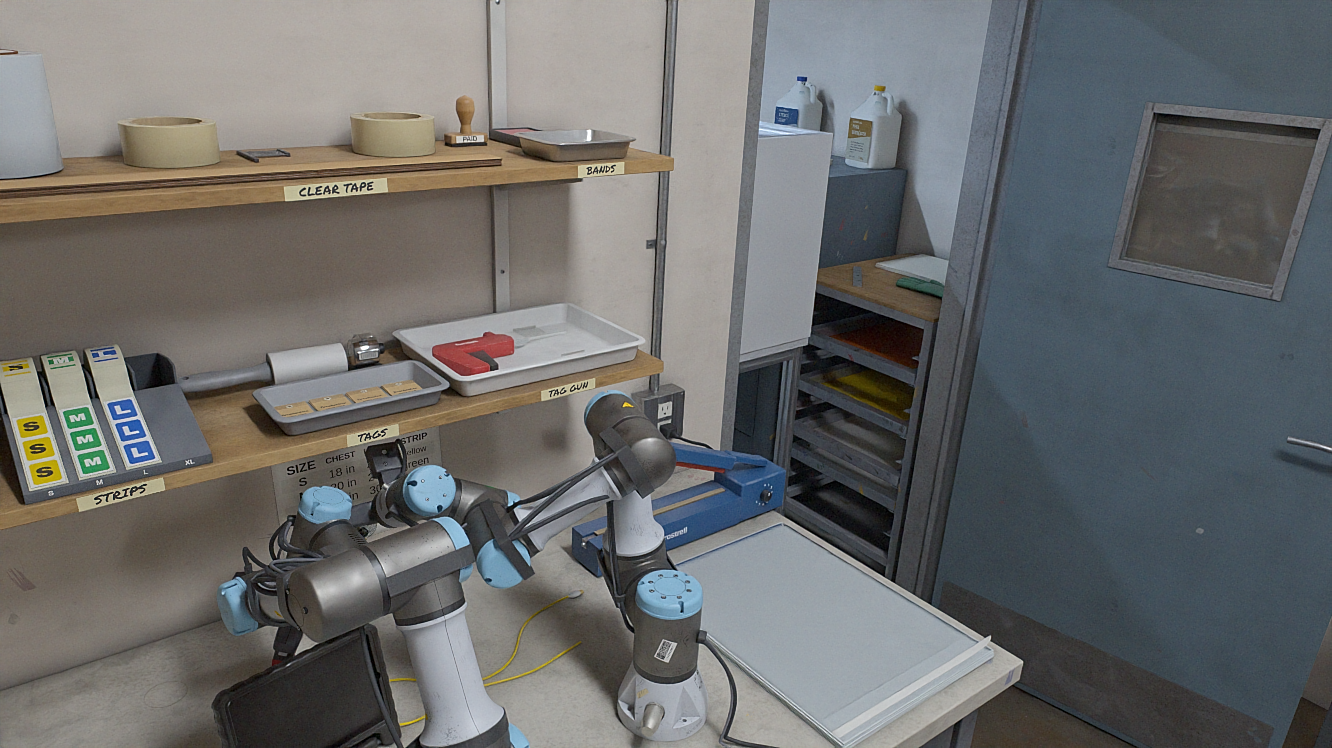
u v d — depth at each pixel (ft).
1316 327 6.647
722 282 6.235
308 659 3.745
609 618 4.950
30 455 3.379
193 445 3.601
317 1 4.135
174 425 3.668
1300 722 8.788
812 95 12.132
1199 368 7.229
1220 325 7.057
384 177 3.635
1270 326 6.837
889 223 11.671
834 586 5.247
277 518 4.817
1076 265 7.661
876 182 11.262
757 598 5.104
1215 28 6.610
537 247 5.253
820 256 11.071
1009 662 4.764
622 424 3.903
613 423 3.944
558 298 5.456
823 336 10.513
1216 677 7.725
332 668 3.856
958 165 11.009
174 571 4.574
